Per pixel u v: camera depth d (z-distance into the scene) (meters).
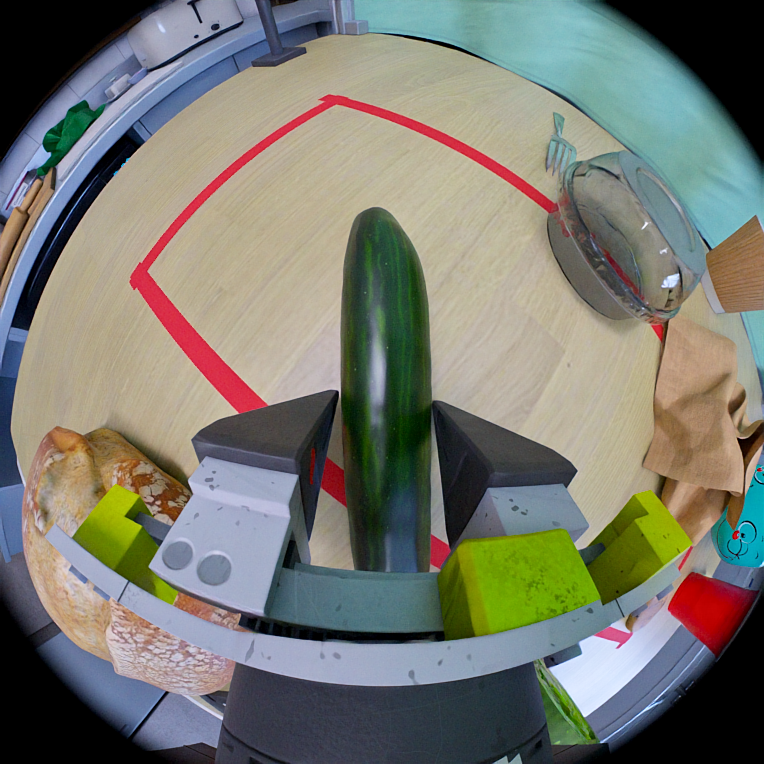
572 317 0.126
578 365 0.124
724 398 0.064
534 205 0.133
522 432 0.122
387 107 0.142
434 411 0.103
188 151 0.142
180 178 0.139
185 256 0.132
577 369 0.124
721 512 0.064
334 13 0.123
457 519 0.062
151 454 0.122
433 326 0.126
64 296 0.134
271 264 0.130
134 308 0.130
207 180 0.137
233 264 0.130
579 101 0.142
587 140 0.142
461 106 0.142
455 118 0.140
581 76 0.106
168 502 0.090
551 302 0.127
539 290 0.128
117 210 0.140
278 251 0.130
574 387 0.123
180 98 0.219
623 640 0.100
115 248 0.135
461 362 0.125
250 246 0.131
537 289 0.128
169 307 0.129
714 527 0.093
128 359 0.127
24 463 0.119
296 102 0.145
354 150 0.137
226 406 0.124
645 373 0.123
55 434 0.066
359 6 0.113
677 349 0.110
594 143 0.142
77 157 0.130
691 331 0.103
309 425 0.063
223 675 0.058
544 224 0.131
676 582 0.104
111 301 0.131
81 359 0.128
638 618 0.092
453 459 0.074
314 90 0.146
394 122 0.139
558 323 0.126
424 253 0.129
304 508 0.054
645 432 0.120
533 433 0.122
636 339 0.125
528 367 0.124
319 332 0.126
